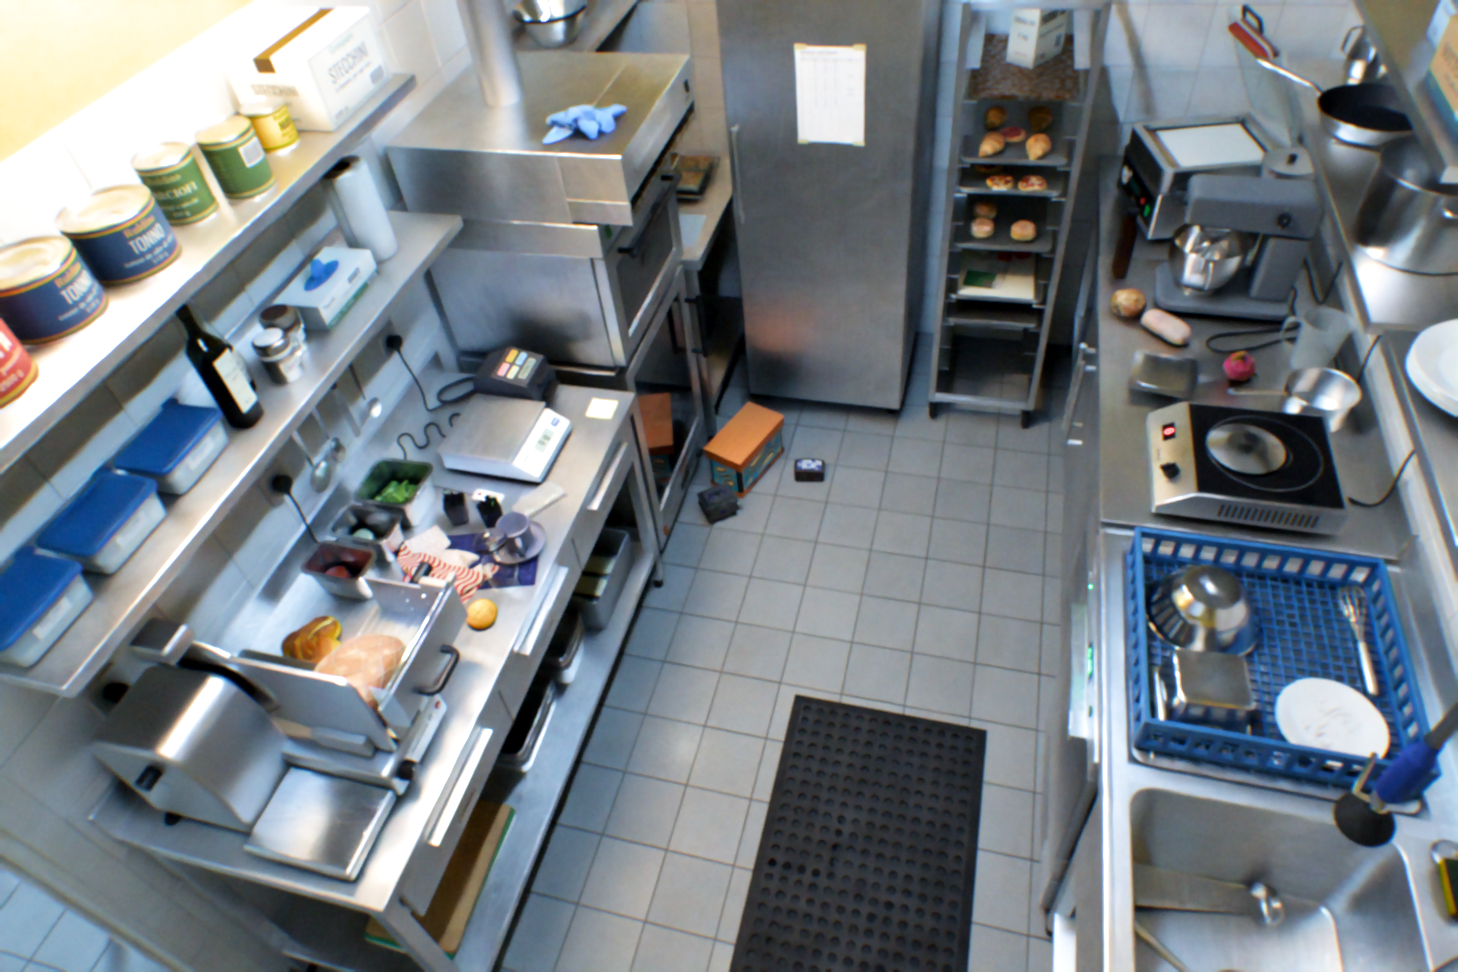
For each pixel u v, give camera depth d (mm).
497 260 2609
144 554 1652
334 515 2463
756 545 3445
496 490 2511
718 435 3587
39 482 1680
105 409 1791
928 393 3706
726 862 2647
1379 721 1808
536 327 2752
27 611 1478
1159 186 2910
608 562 3157
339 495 2473
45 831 1777
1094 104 3338
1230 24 2830
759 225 3295
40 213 1621
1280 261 2624
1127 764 1830
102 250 1541
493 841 2499
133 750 1683
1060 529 3371
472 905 2388
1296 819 1741
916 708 2932
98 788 1882
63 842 1818
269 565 2276
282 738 1901
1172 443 2318
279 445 1859
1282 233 2563
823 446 3773
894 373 3605
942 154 3614
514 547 2311
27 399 1394
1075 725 2066
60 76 1635
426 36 2619
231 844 1879
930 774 2764
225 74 1966
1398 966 1637
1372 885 1759
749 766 2843
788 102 2950
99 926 2035
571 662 2802
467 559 2318
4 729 1675
